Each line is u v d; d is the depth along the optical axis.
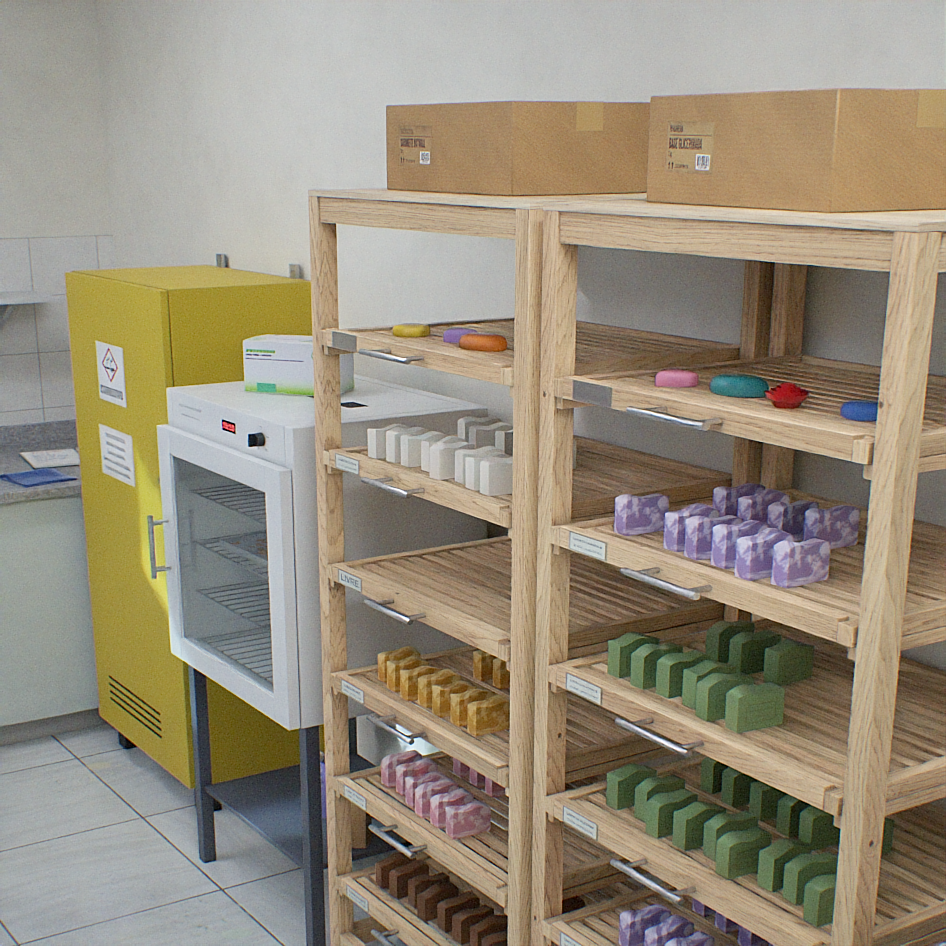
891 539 1.646
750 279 2.336
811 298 2.317
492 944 2.609
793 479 2.414
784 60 2.280
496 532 3.143
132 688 3.971
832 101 1.698
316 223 2.563
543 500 2.160
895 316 1.584
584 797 2.297
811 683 2.164
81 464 3.996
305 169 3.542
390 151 2.518
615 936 2.311
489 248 2.989
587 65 2.653
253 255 3.839
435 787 2.713
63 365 4.615
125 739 4.213
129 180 4.411
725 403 1.915
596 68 2.634
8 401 4.556
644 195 2.283
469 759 2.446
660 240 1.869
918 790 1.847
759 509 2.115
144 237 4.393
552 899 2.352
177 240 4.207
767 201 1.819
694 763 2.405
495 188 2.287
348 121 3.346
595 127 2.300
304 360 3.097
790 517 2.068
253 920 3.299
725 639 2.229
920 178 1.772
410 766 2.809
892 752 1.915
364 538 2.922
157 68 4.119
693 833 2.119
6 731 4.246
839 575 1.925
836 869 1.987
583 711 2.637
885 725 1.725
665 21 2.475
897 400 1.601
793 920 1.931
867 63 2.155
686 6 2.430
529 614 2.259
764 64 2.314
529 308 2.113
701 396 1.979
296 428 2.781
